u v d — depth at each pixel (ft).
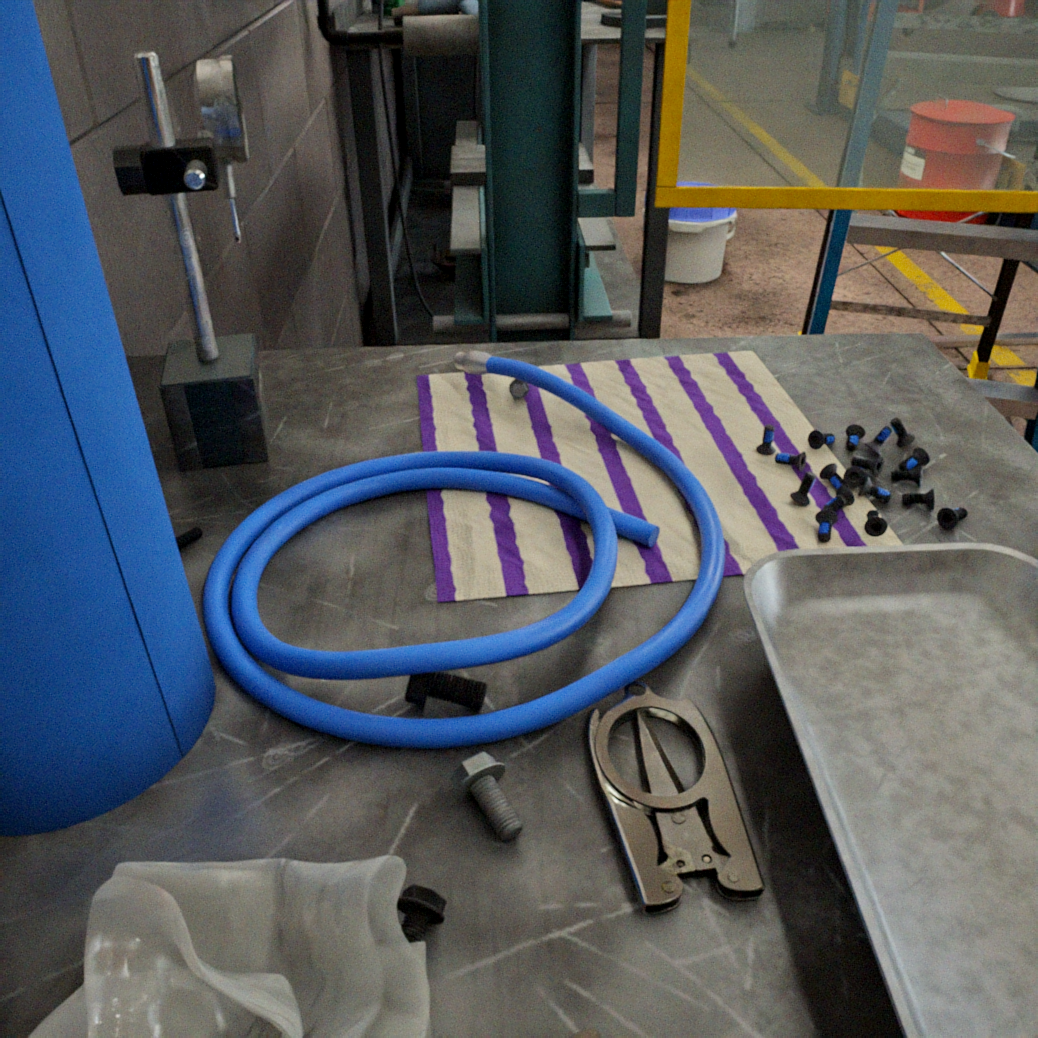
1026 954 0.906
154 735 1.117
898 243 6.082
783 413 1.889
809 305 8.351
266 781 1.146
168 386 1.638
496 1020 0.902
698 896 1.011
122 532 0.990
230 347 1.761
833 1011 0.903
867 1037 0.881
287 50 4.758
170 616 1.104
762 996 0.918
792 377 2.026
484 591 1.439
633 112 3.462
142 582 1.037
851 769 1.101
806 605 1.339
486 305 3.847
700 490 1.594
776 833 1.075
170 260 2.898
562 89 3.528
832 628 1.306
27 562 0.904
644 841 1.044
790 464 1.710
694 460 1.744
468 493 1.662
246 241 3.851
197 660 1.189
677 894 0.988
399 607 1.414
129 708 1.069
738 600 1.418
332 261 6.031
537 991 0.926
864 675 1.229
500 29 3.397
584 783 1.139
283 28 4.668
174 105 2.951
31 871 1.041
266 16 4.325
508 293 3.995
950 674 1.228
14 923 0.988
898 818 1.043
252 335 1.808
